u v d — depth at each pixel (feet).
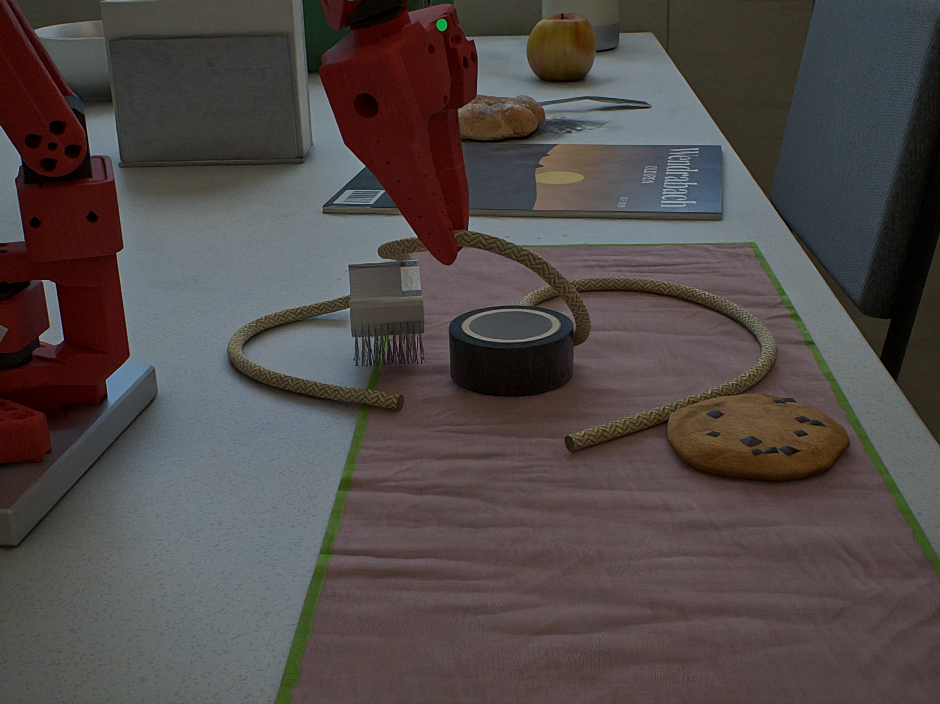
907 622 1.336
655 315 2.226
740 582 1.418
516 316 2.026
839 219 4.319
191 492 1.664
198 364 2.083
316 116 4.018
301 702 1.241
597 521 1.555
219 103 3.364
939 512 1.557
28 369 1.693
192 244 2.730
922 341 6.285
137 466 1.740
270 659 1.313
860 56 4.333
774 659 1.283
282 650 1.328
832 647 1.299
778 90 5.875
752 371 1.919
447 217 1.770
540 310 2.026
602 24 5.045
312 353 2.114
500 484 1.653
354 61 1.618
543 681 1.260
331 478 1.689
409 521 1.569
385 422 1.843
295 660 1.305
